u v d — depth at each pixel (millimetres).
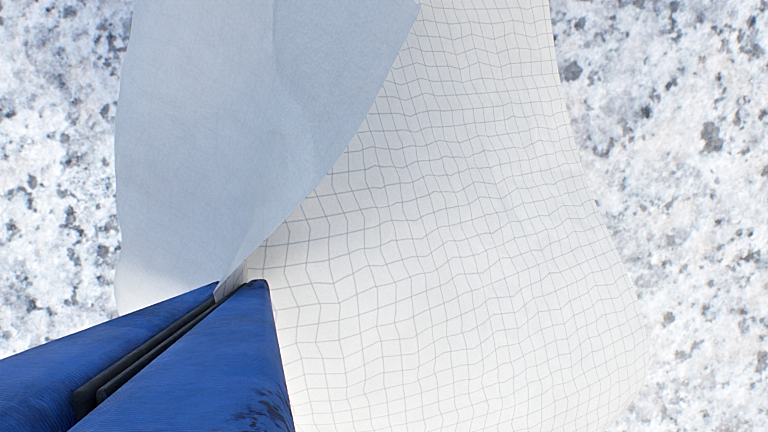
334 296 128
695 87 201
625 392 187
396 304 136
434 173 155
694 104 201
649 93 201
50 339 215
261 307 81
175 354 59
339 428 147
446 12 176
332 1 80
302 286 126
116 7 198
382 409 146
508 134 181
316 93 84
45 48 200
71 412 53
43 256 211
